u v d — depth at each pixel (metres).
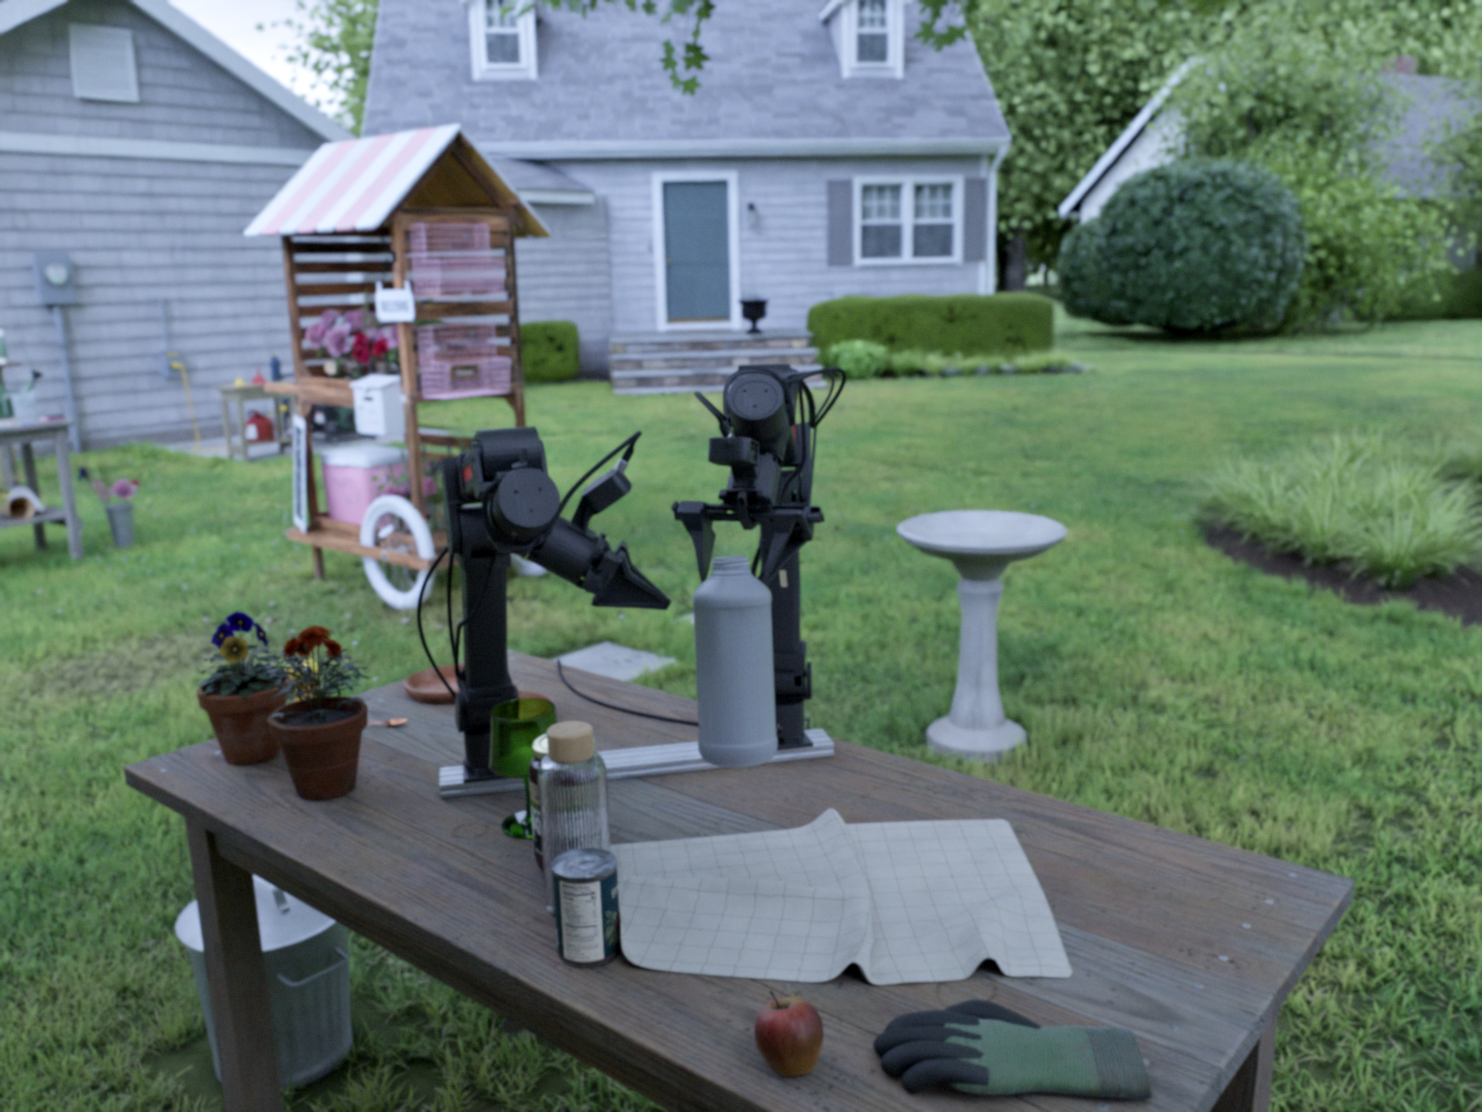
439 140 5.129
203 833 1.791
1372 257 22.573
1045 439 10.128
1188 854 1.461
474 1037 2.361
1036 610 5.108
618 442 10.515
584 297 16.876
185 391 11.294
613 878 1.247
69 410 10.479
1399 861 2.968
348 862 1.488
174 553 6.346
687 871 1.444
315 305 5.763
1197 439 9.716
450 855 1.501
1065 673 4.352
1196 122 23.783
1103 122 45.158
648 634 4.803
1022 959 1.243
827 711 4.028
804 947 1.276
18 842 3.173
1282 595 5.262
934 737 3.706
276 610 5.469
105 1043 2.364
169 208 10.958
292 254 5.620
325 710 1.627
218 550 6.472
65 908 2.860
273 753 1.811
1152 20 37.997
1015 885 1.391
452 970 1.441
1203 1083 1.052
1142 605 5.217
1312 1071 2.206
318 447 10.785
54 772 3.635
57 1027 2.368
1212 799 3.296
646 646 4.813
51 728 4.024
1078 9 37.007
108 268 10.634
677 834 1.544
